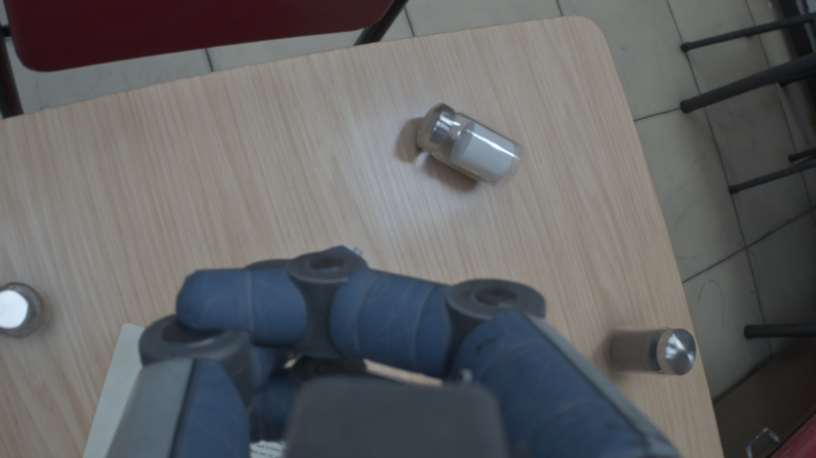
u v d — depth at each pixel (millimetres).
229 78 424
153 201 392
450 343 108
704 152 1754
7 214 352
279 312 118
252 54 1214
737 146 1832
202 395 96
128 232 383
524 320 101
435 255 474
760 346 1769
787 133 1978
